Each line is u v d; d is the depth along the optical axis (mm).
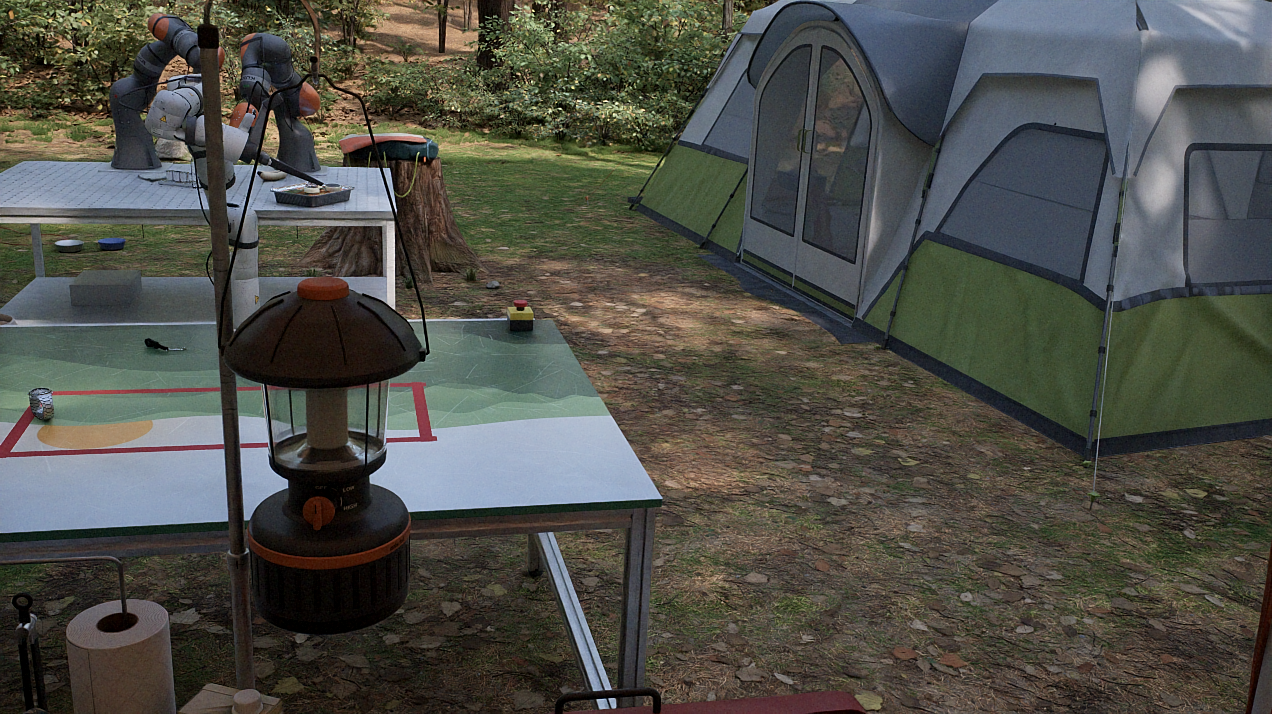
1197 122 5390
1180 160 5324
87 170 5640
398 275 7331
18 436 2349
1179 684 3202
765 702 1274
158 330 3109
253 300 3104
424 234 7300
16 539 1952
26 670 1257
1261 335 5367
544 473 2307
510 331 3276
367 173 6012
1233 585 3798
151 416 2496
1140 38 5277
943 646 3332
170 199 5014
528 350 3108
